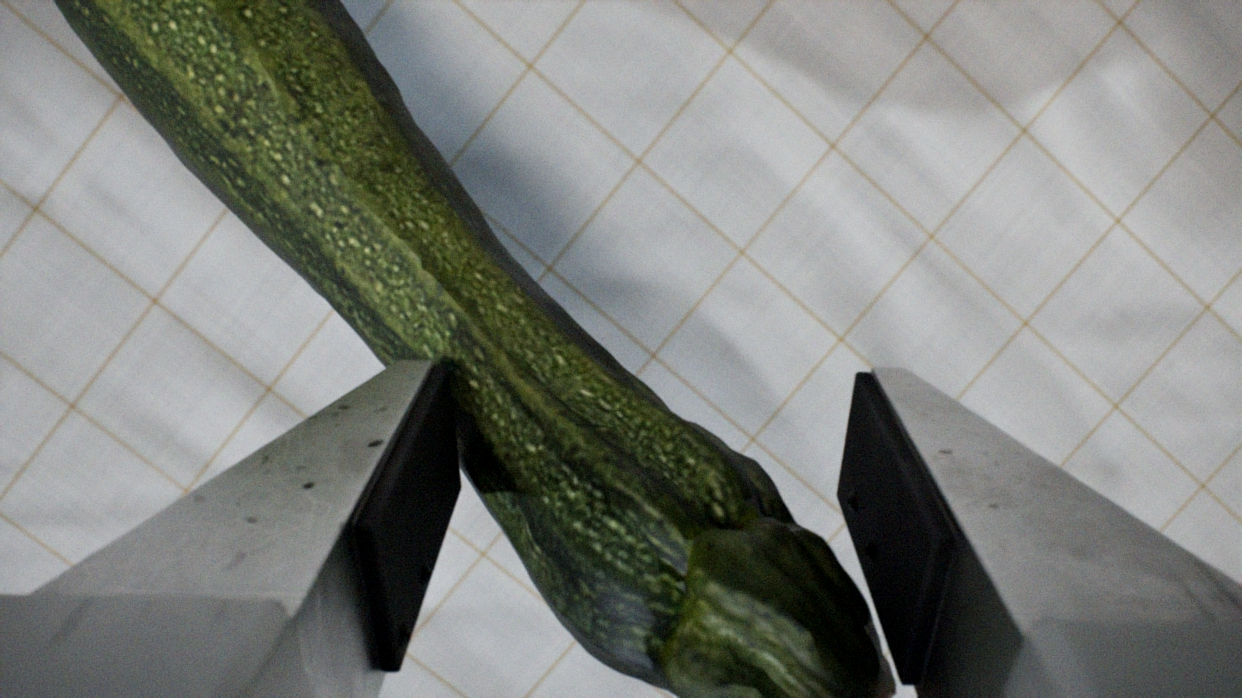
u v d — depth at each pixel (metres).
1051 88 0.197
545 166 0.194
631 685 0.214
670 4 0.190
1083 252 0.203
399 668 0.083
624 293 0.199
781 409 0.205
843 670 0.083
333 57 0.117
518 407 0.105
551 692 0.213
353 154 0.113
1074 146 0.199
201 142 0.116
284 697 0.058
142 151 0.189
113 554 0.068
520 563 0.208
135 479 0.200
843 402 0.205
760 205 0.197
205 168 0.118
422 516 0.091
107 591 0.064
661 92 0.192
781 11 0.191
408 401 0.093
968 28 0.194
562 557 0.096
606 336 0.200
